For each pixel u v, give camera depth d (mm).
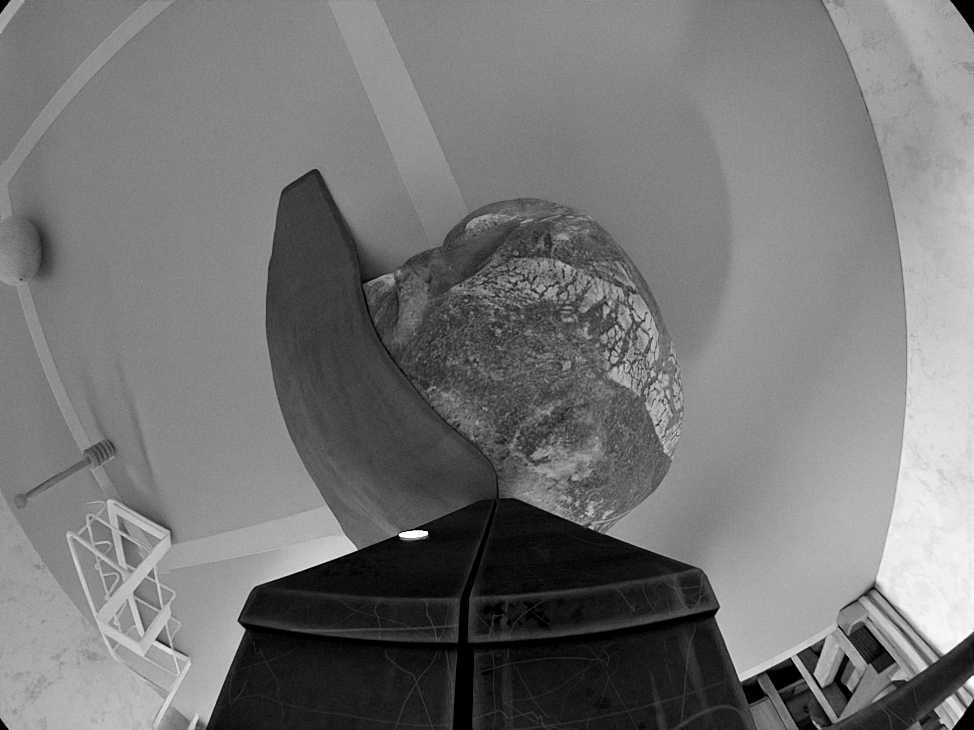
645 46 183
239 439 257
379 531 247
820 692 685
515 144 204
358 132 203
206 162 206
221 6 174
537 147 204
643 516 265
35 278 226
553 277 145
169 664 363
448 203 213
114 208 212
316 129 202
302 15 180
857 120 181
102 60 177
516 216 175
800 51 172
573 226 161
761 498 261
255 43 184
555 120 199
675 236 214
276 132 202
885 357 228
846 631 291
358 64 191
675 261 218
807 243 210
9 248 175
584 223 168
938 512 203
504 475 144
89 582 330
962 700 115
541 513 86
